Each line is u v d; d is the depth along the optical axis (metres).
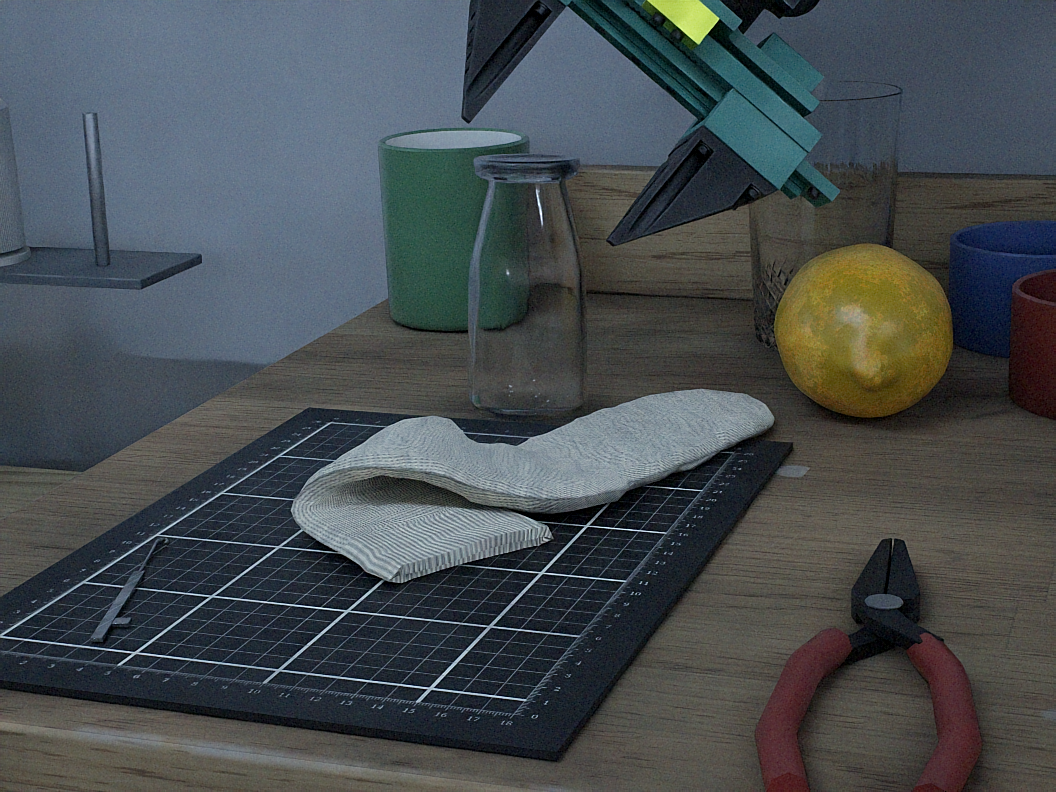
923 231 1.043
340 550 0.696
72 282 1.074
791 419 0.863
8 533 0.749
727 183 0.833
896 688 0.590
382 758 0.555
